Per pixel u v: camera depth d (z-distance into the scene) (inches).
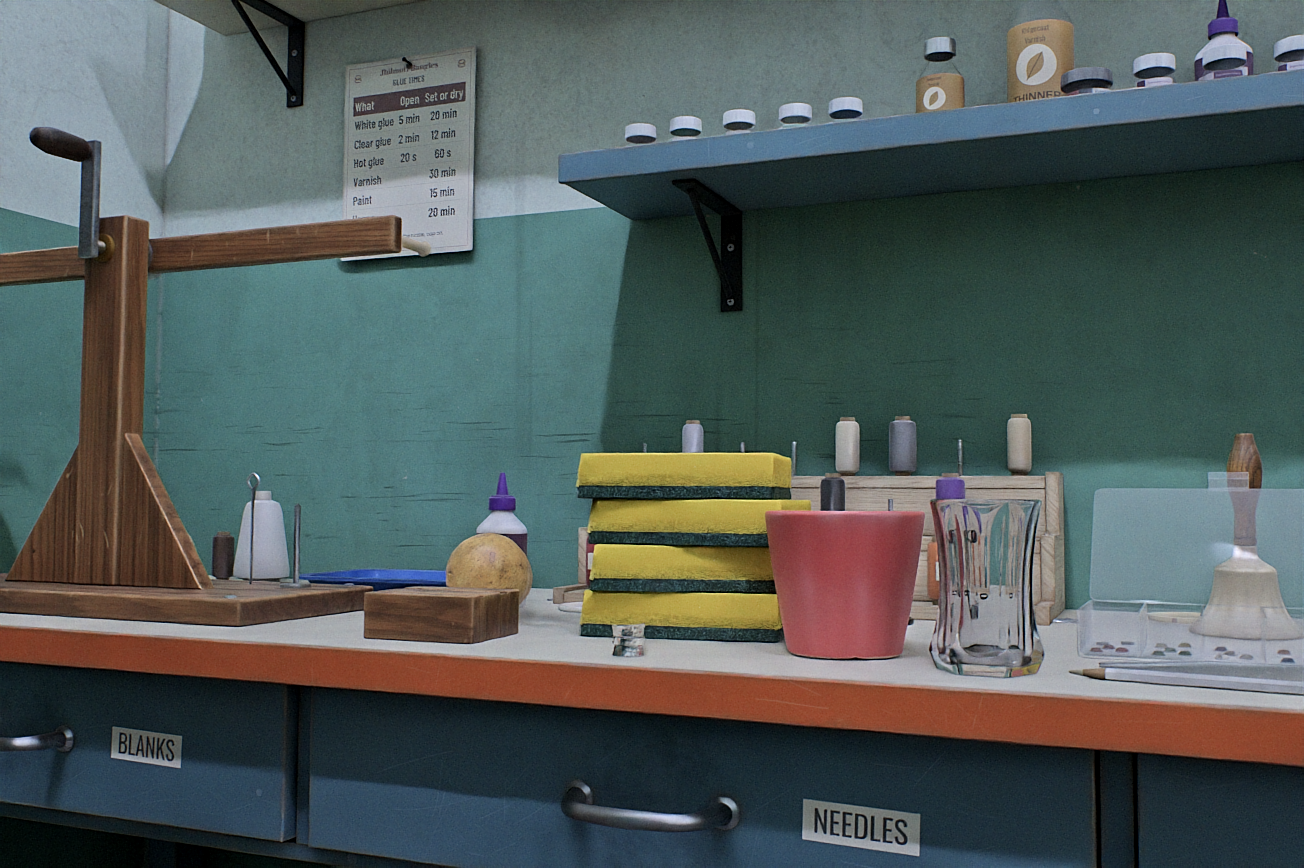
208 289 64.12
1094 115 40.33
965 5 49.58
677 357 53.60
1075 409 47.06
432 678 31.86
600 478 36.38
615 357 54.76
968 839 27.49
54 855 58.58
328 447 60.57
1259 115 39.23
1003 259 48.43
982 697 26.48
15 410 56.97
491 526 45.23
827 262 51.21
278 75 61.42
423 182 58.78
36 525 44.99
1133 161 44.61
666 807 30.32
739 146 45.12
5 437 56.46
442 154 58.46
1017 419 46.00
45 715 38.55
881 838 28.22
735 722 29.76
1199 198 45.78
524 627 38.58
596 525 36.54
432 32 59.56
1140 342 46.29
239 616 37.93
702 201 50.42
